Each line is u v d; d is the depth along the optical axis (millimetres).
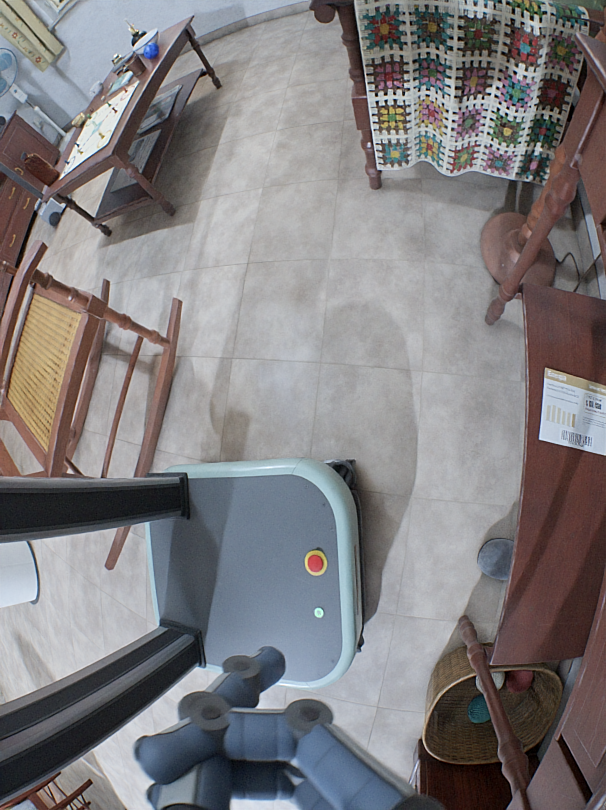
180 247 1174
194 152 1262
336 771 60
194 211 1186
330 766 62
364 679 780
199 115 1317
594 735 121
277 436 952
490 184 868
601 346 543
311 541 625
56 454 666
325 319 960
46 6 755
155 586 712
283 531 643
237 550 664
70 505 402
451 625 742
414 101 599
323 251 994
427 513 810
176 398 1073
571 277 760
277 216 1063
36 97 1494
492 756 505
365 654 793
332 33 1185
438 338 862
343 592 594
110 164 882
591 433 532
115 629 1041
